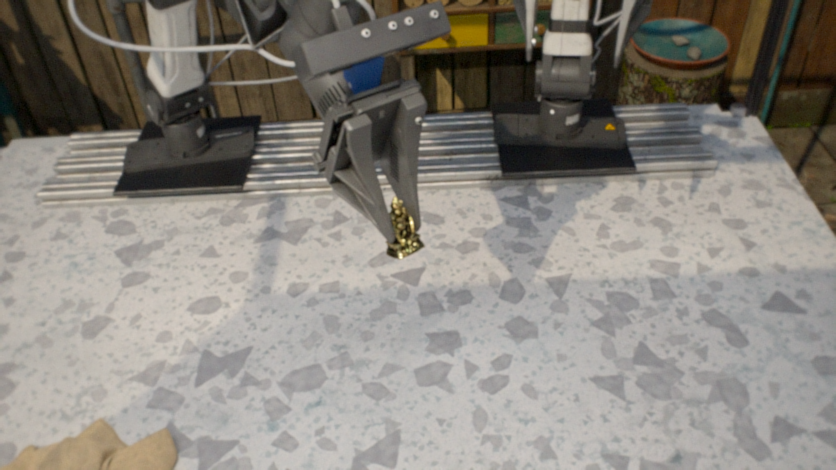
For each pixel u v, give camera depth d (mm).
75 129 2653
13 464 776
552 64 1036
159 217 1105
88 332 937
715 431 786
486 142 1155
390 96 606
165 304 968
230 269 1012
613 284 956
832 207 2406
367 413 826
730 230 1022
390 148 659
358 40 552
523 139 1129
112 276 1013
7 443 817
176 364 891
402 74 2215
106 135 1228
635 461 764
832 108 2717
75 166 1165
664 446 776
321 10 589
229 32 2435
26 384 879
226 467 783
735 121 1221
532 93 2634
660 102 2117
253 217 1094
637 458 767
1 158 1246
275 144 1224
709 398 817
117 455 747
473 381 852
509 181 1111
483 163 1115
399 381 857
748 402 811
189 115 1109
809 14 2467
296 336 916
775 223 1028
